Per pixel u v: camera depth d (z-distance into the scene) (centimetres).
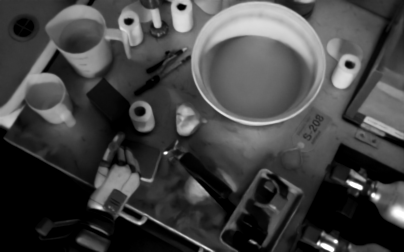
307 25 111.9
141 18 124.6
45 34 164.5
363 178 106.4
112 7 125.9
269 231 109.1
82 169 114.3
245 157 114.3
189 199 111.8
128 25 115.9
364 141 114.5
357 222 109.2
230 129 116.2
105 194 97.9
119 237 199.0
